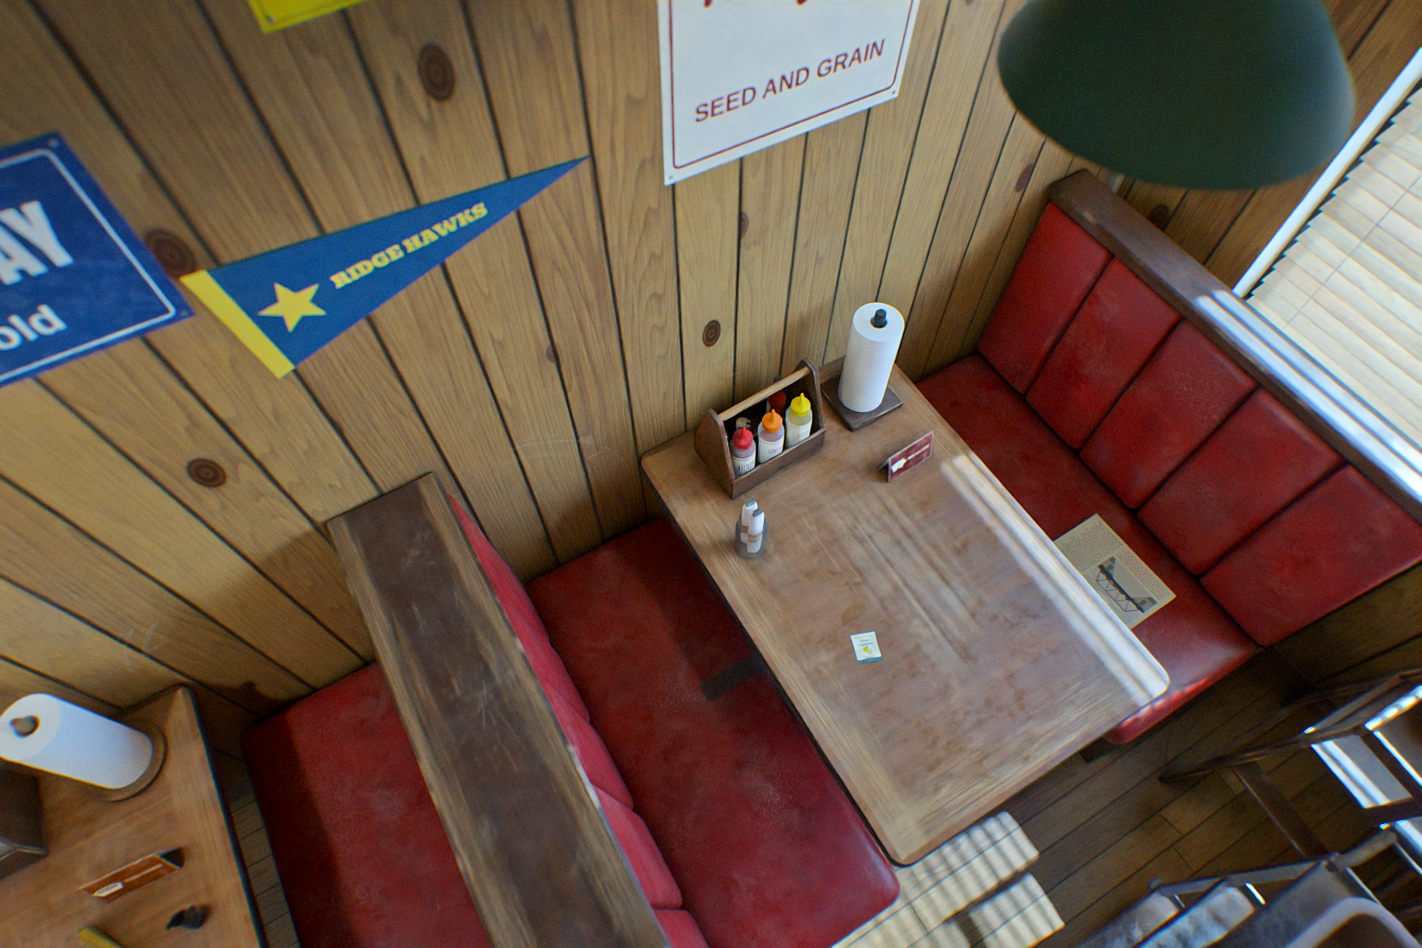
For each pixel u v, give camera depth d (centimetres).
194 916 157.2
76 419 120.7
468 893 188.4
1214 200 204.2
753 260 173.8
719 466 198.8
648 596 223.1
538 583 226.3
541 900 132.1
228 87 97.4
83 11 85.1
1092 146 80.6
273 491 153.0
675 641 217.2
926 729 176.0
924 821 167.1
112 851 166.2
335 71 102.2
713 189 151.7
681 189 147.6
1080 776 242.7
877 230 188.7
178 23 90.1
